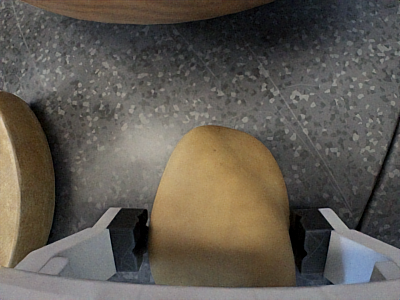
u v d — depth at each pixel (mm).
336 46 116
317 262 76
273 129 116
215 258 71
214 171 78
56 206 127
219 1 70
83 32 135
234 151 87
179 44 127
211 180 77
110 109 128
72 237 72
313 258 76
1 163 101
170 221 78
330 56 116
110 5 68
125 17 77
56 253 63
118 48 131
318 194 111
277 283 66
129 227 79
